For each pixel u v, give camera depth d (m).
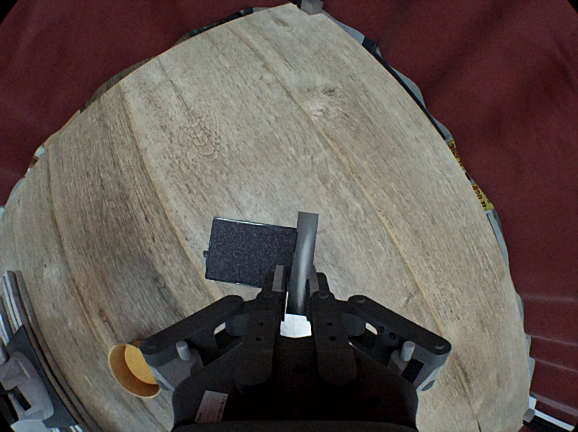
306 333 0.234
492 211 0.366
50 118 0.216
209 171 0.254
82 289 0.220
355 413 0.051
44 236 0.224
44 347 0.185
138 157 0.252
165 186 0.248
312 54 0.290
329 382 0.056
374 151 0.270
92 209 0.238
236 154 0.259
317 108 0.274
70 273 0.221
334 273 0.245
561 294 0.157
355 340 0.108
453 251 0.257
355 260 0.249
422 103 0.408
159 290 0.230
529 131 0.149
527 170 0.180
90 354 0.205
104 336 0.213
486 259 0.259
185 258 0.238
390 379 0.062
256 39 0.290
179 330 0.086
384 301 0.243
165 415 0.202
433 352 0.069
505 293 0.253
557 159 0.130
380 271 0.248
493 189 0.252
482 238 0.263
